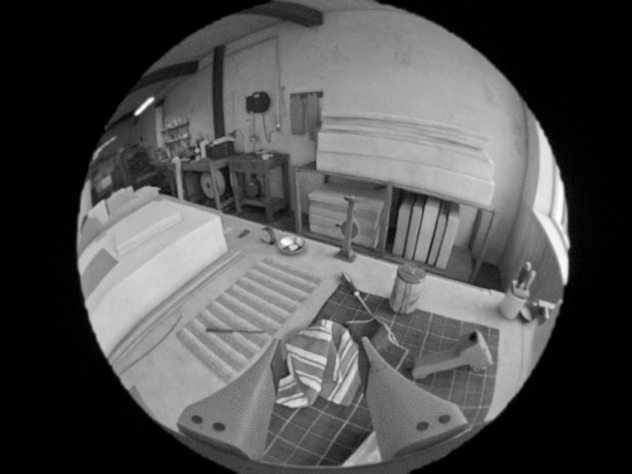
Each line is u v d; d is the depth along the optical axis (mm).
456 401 396
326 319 679
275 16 1312
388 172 1845
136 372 413
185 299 722
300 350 540
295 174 2251
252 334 622
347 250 923
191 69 2766
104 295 448
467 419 329
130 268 583
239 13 907
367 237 2298
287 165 3079
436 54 1435
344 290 786
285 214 3327
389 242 2428
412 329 628
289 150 2941
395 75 1820
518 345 478
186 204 1518
